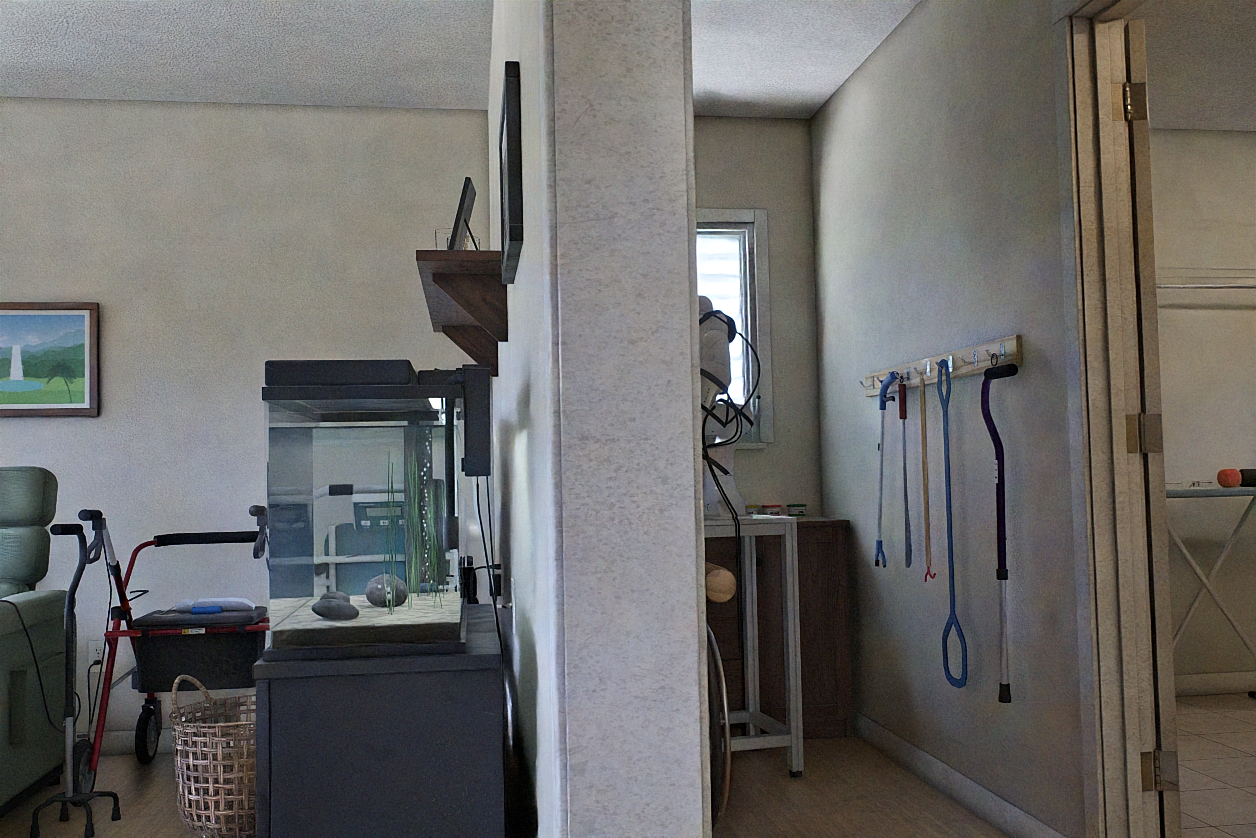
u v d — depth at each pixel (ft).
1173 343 15.337
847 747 12.613
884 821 9.921
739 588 11.228
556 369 3.444
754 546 12.656
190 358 13.390
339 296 13.691
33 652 10.194
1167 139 15.489
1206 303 15.444
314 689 5.127
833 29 11.774
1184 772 11.288
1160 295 15.346
